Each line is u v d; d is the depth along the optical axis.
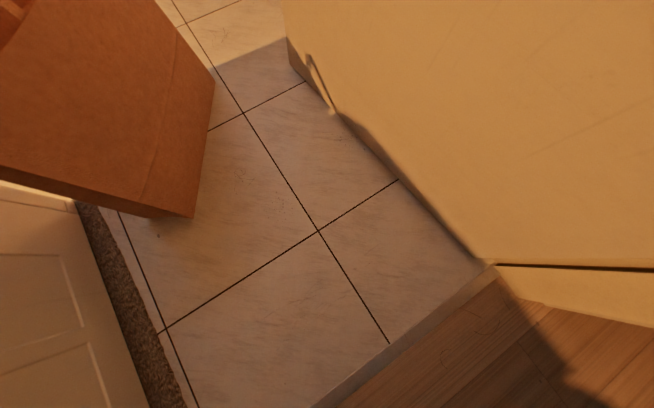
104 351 0.473
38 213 0.509
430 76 0.365
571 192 0.304
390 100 0.474
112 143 0.382
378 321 0.556
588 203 0.296
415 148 0.505
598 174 0.268
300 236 0.608
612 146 0.243
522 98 0.282
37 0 0.272
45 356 0.384
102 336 0.486
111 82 0.369
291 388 0.516
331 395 0.512
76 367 0.417
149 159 0.460
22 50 0.264
